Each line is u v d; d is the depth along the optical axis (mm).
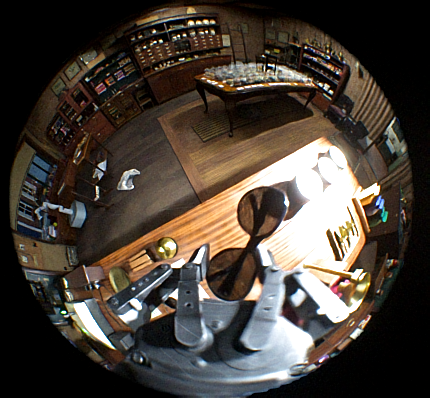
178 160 1660
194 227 440
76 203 1450
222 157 1586
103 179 1825
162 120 2056
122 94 1606
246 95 1079
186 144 1738
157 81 1719
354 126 1070
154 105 2388
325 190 411
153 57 1224
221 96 1114
